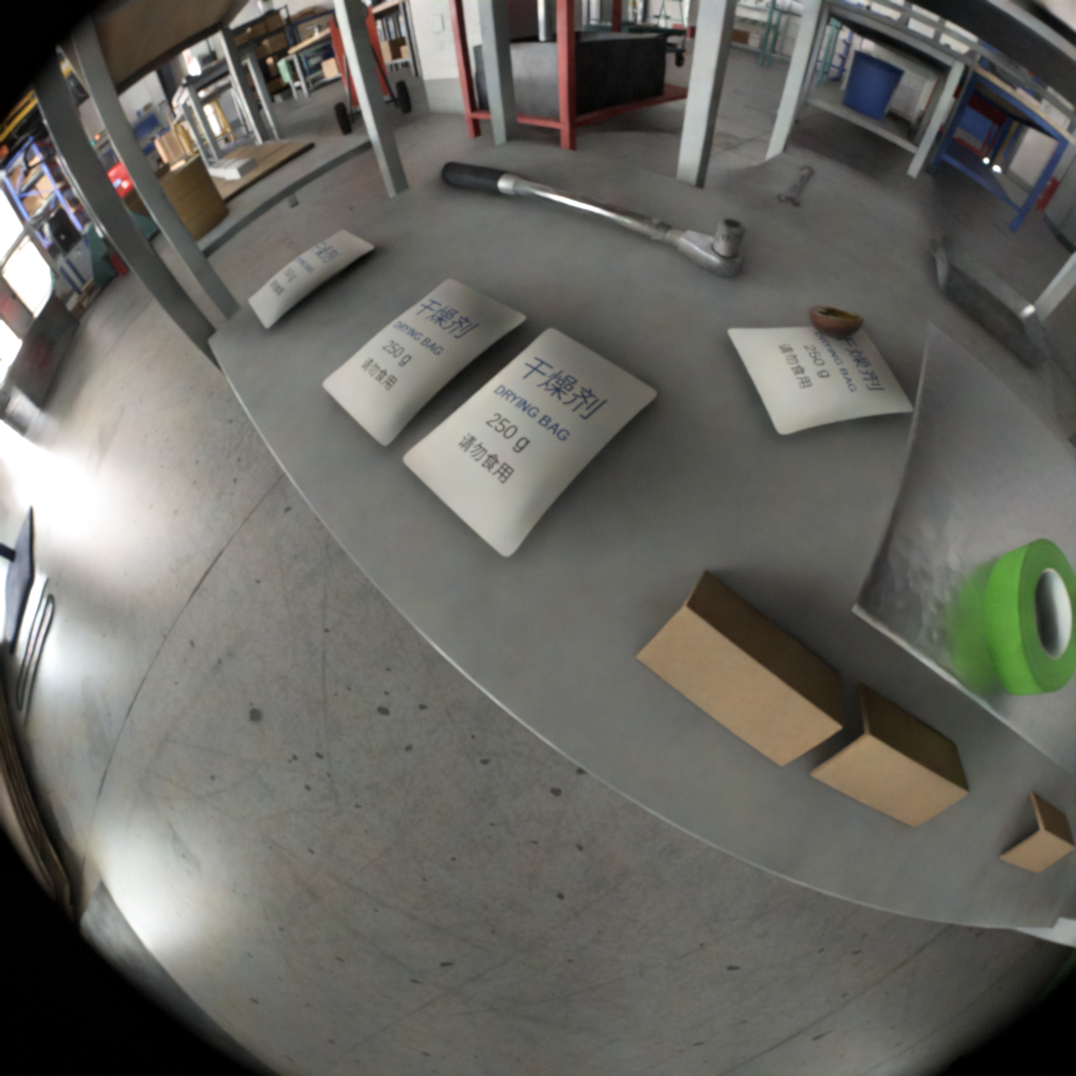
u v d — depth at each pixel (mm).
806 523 260
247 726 369
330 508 259
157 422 596
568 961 260
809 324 348
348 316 348
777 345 303
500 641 226
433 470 258
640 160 1023
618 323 337
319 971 182
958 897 112
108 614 394
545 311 344
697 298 356
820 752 193
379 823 338
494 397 272
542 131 1164
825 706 178
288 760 359
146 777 273
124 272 1040
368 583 477
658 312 345
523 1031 179
